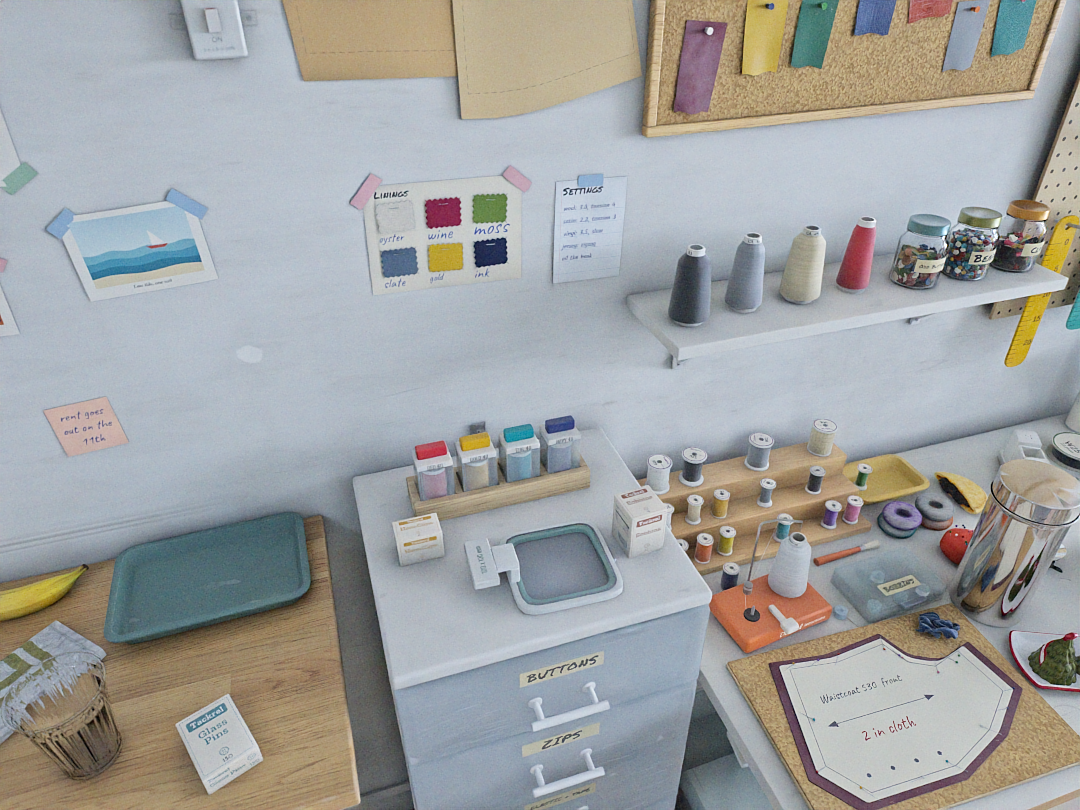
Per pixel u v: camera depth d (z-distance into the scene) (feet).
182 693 3.019
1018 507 3.480
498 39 2.919
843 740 3.300
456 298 3.479
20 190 2.705
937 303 3.665
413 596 3.107
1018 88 3.778
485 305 3.546
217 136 2.809
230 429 3.477
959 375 4.918
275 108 2.820
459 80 2.953
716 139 3.458
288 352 3.362
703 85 3.243
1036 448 4.729
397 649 2.889
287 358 3.376
